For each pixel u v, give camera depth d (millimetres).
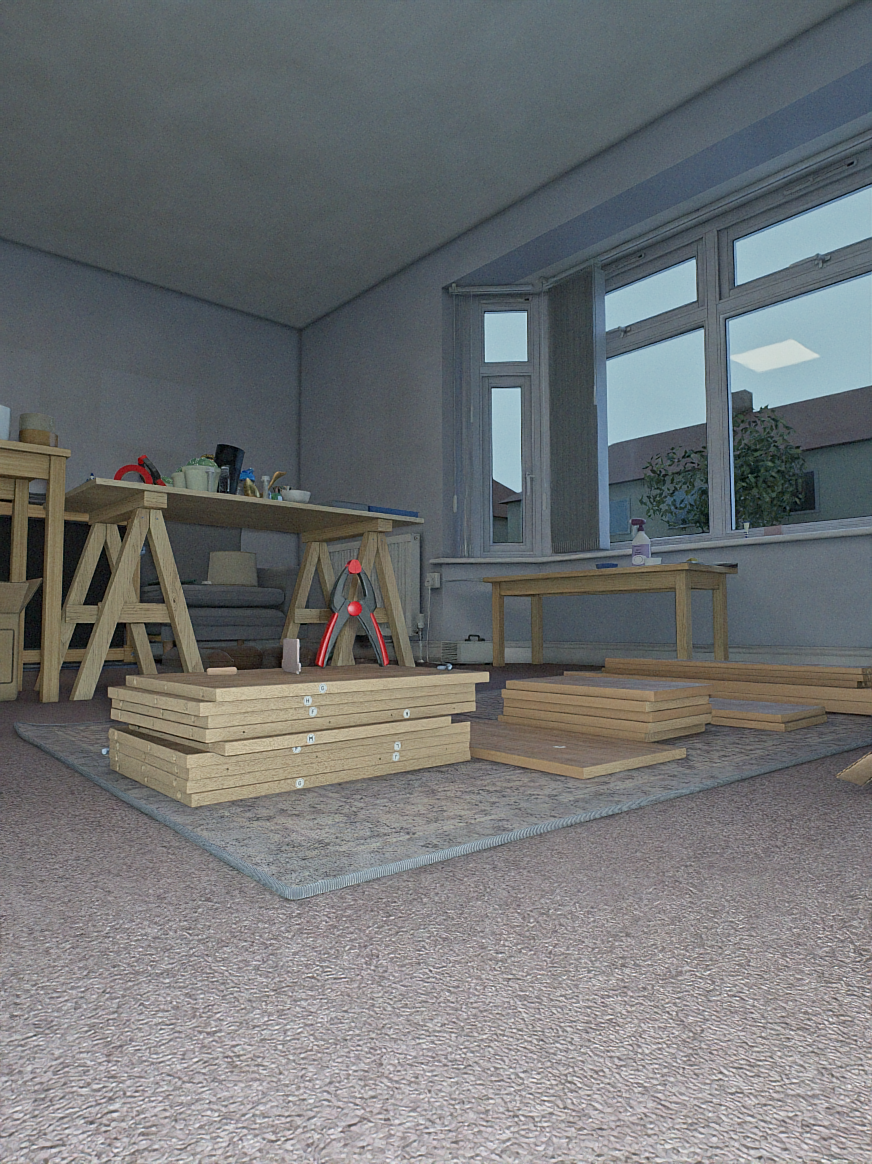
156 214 3943
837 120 2860
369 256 4398
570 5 2619
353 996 416
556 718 1397
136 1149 295
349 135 3311
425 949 476
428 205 3865
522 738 1212
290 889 562
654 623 3557
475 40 2775
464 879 607
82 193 3750
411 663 2897
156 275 4630
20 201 3820
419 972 444
